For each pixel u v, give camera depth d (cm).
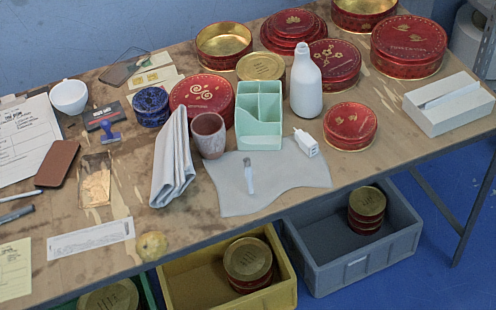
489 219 206.5
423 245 201.3
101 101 154.0
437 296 188.1
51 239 124.6
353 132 133.1
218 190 129.9
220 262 201.2
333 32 166.5
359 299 189.5
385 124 140.2
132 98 145.1
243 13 203.6
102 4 179.5
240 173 132.7
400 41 150.3
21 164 140.0
